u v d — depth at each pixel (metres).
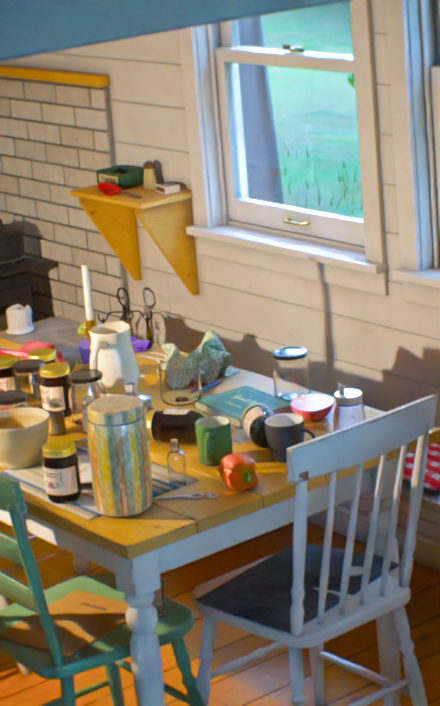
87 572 5.463
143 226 6.052
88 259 6.322
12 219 6.672
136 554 3.671
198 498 3.867
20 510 3.673
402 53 4.840
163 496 3.904
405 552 4.064
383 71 4.944
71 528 3.813
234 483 3.872
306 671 4.721
